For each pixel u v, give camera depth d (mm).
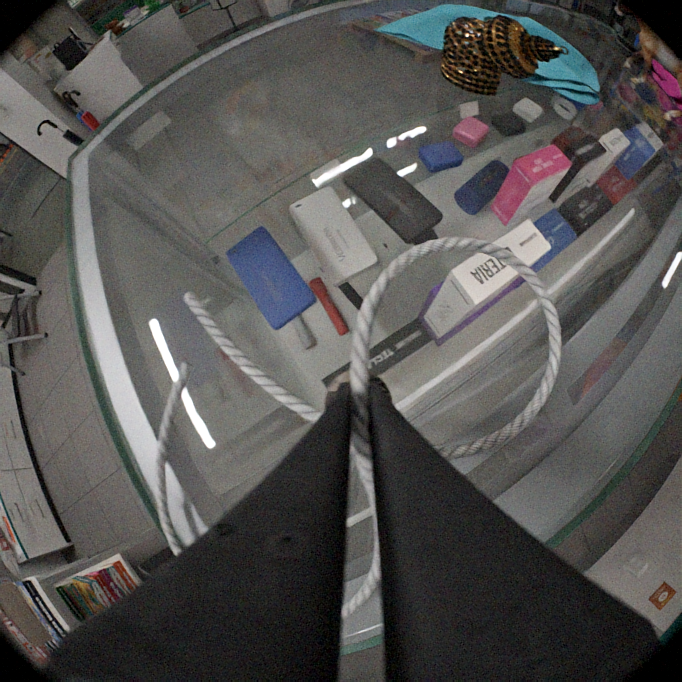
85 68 674
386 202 389
